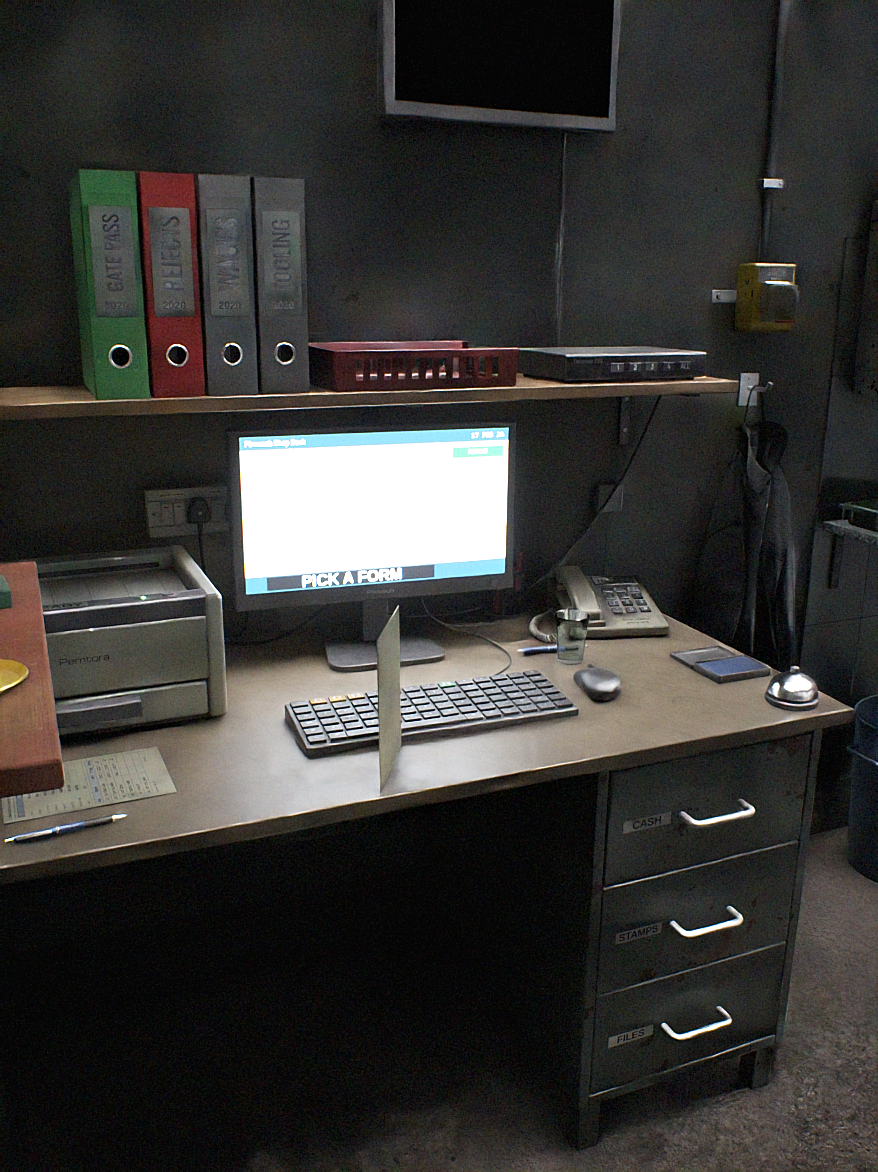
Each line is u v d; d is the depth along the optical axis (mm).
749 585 2279
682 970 1667
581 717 1571
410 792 1336
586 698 1644
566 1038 1667
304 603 1767
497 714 1534
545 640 1893
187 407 1532
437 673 1746
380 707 1306
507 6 1757
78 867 1186
